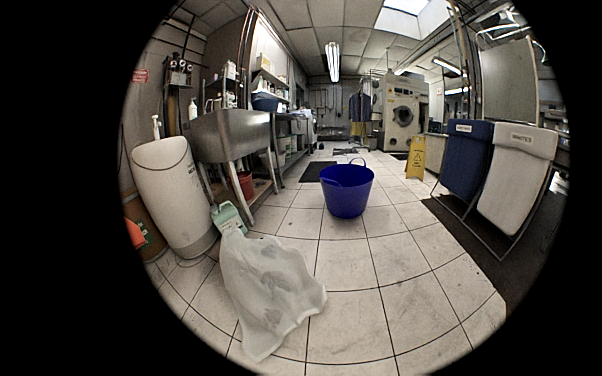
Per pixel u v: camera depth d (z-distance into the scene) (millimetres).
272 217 828
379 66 3288
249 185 757
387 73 2412
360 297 336
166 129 545
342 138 5027
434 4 793
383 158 2500
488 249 325
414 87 2519
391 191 1244
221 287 216
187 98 821
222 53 911
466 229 563
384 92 2654
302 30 1555
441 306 194
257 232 652
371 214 917
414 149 1459
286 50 2009
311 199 1122
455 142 774
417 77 2535
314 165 2068
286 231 714
